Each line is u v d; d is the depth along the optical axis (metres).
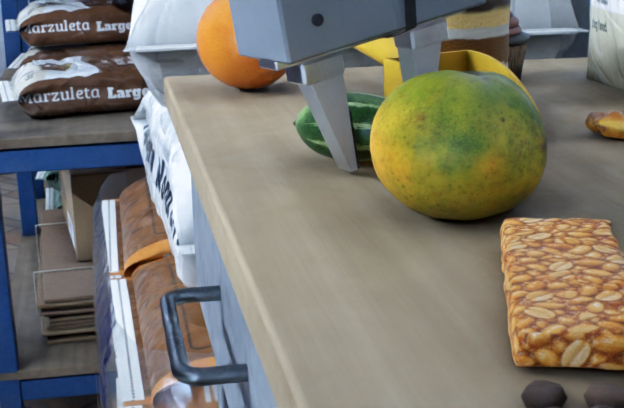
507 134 0.442
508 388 0.312
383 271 0.411
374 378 0.320
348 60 1.063
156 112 1.355
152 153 1.377
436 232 0.457
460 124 0.441
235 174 0.558
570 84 0.804
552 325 0.319
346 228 0.465
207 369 0.549
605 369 0.317
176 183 1.083
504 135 0.442
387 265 0.418
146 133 1.587
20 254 2.504
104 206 1.705
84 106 1.917
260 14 0.497
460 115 0.442
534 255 0.380
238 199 0.512
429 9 0.531
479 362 0.329
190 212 1.053
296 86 0.812
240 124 0.681
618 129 0.613
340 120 0.536
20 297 2.230
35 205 2.626
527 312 0.329
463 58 0.653
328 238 0.452
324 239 0.451
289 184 0.537
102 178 2.137
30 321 2.102
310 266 0.418
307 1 0.489
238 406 0.611
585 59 0.925
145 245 1.420
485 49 0.697
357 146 0.555
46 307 1.972
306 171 0.562
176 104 0.754
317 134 0.565
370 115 0.550
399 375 0.322
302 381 0.319
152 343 1.114
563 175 0.545
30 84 1.881
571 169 0.557
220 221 0.491
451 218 0.462
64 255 2.217
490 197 0.448
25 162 1.776
